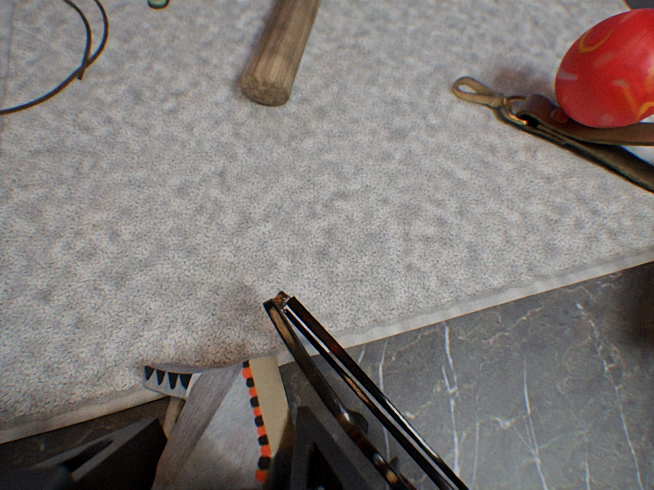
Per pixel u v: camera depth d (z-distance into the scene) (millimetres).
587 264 197
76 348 169
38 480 89
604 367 180
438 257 195
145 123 221
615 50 172
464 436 165
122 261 186
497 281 191
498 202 210
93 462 104
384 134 226
